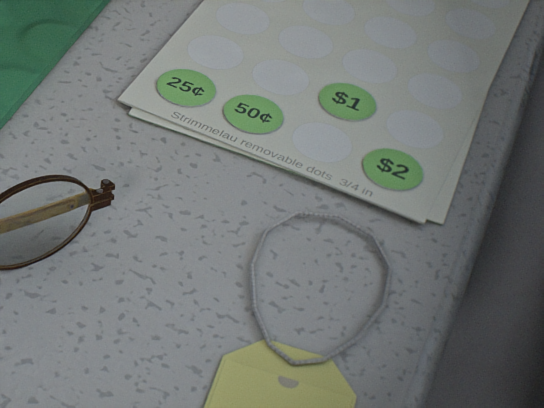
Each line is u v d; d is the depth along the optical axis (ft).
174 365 1.109
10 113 1.333
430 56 1.466
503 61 1.482
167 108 1.360
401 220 1.266
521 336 3.157
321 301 1.177
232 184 1.288
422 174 1.307
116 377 1.095
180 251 1.213
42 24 1.441
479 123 1.391
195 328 1.143
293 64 1.434
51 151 1.306
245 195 1.277
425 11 1.535
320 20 1.503
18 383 1.083
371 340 1.145
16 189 1.133
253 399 1.083
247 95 1.383
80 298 1.160
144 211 1.250
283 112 1.369
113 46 1.445
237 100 1.375
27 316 1.139
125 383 1.091
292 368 1.112
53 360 1.104
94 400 1.075
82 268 1.188
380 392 1.100
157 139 1.331
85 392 1.081
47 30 1.433
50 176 1.154
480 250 3.068
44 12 1.459
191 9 1.511
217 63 1.425
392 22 1.512
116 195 1.264
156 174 1.291
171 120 1.346
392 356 1.132
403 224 1.262
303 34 1.479
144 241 1.220
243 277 1.193
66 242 1.200
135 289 1.173
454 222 1.269
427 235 1.252
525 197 2.926
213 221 1.247
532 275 3.039
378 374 1.116
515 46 1.508
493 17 1.538
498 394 3.297
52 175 1.156
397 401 1.094
